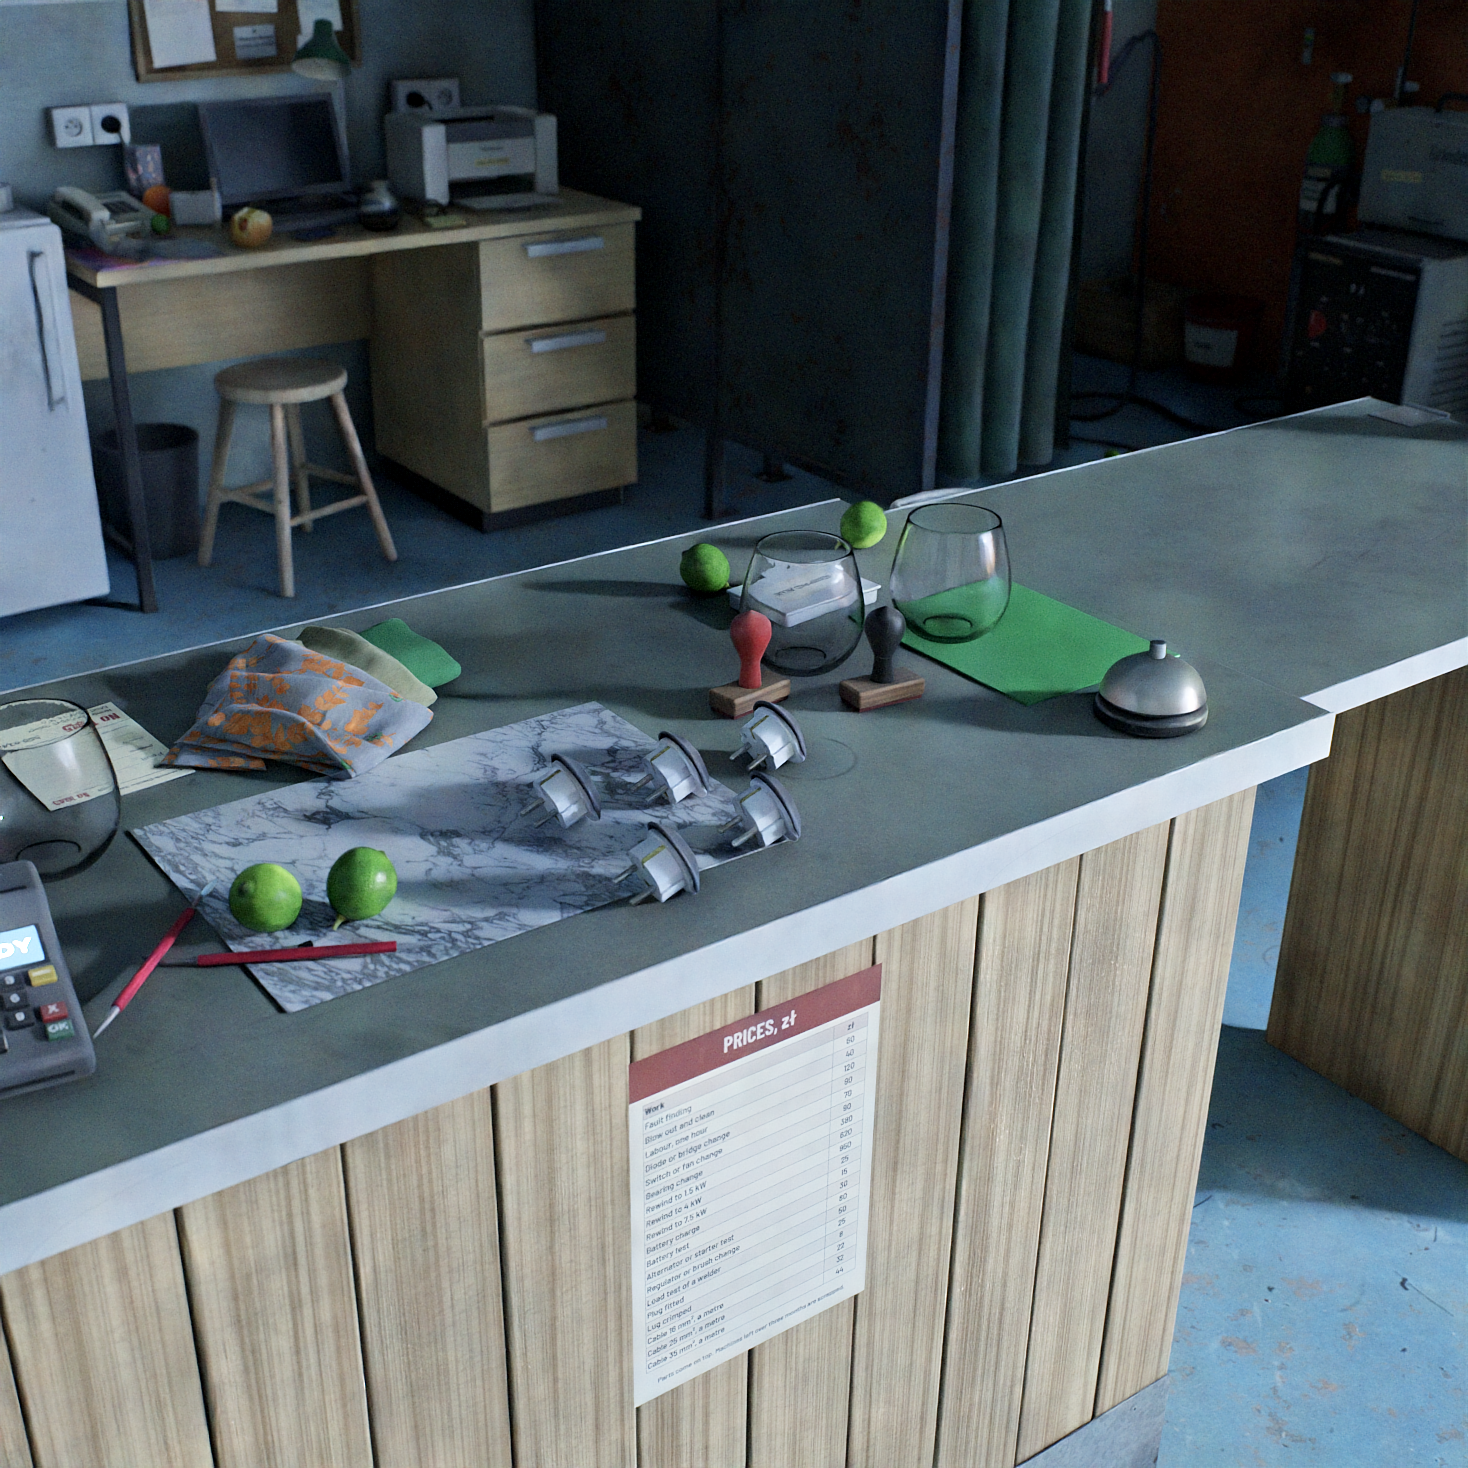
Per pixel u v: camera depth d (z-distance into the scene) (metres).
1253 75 5.792
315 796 1.299
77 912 1.160
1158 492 1.951
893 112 3.792
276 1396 1.125
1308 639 1.600
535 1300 1.228
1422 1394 2.075
